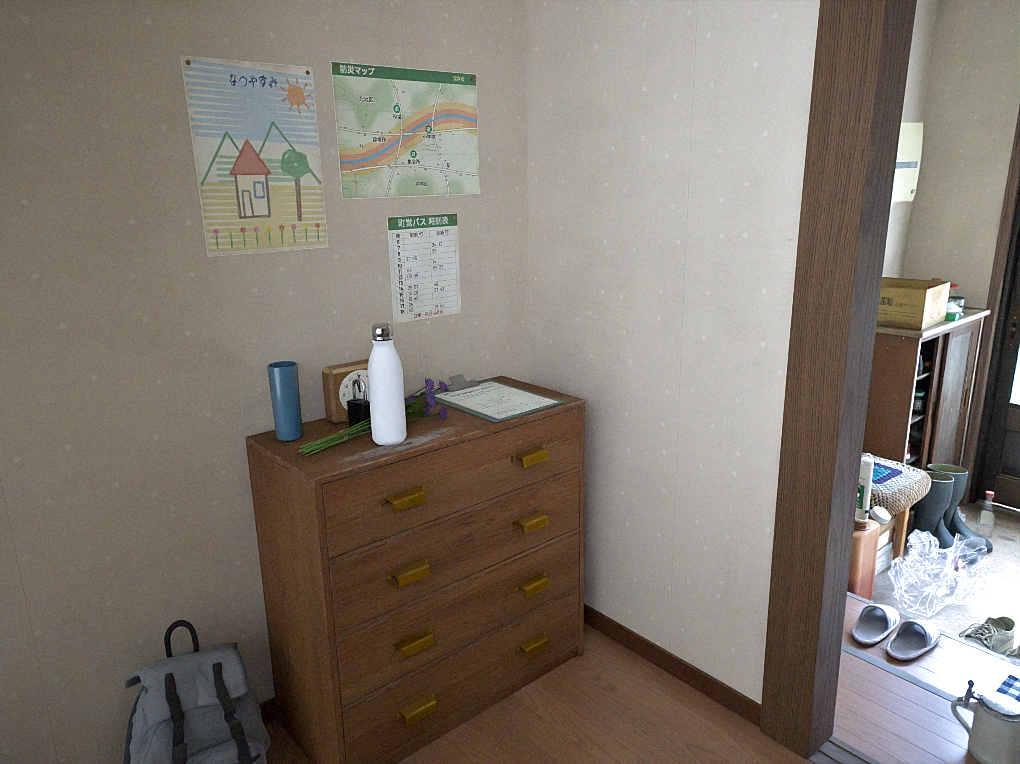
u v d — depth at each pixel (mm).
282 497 1565
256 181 1591
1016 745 1667
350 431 1629
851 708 1876
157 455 1568
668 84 1674
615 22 1752
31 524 1444
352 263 1774
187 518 1635
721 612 1843
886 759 1719
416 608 1659
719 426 1742
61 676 1533
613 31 1761
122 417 1510
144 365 1518
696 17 1592
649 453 1922
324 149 1676
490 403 1852
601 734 1799
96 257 1427
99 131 1392
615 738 1786
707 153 1632
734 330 1663
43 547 1465
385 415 1561
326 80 1650
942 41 3461
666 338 1810
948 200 3558
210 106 1505
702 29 1587
